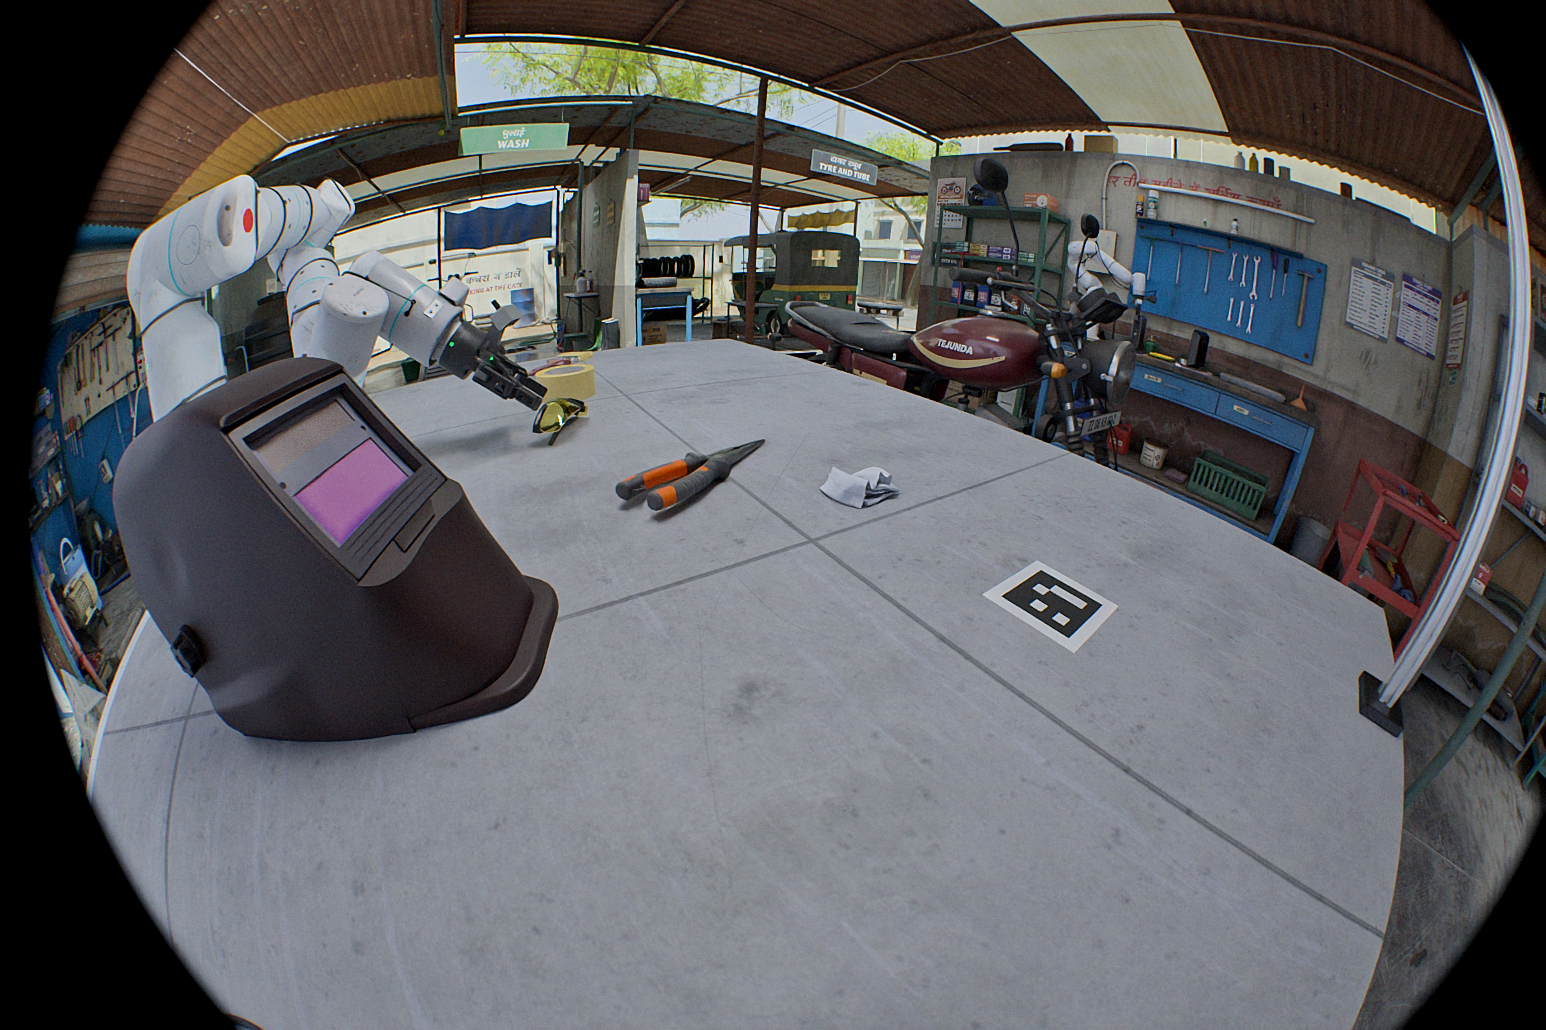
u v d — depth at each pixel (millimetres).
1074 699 268
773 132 4029
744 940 140
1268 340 1904
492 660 236
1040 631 329
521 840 161
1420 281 915
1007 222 3132
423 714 200
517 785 188
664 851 174
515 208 5737
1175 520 514
